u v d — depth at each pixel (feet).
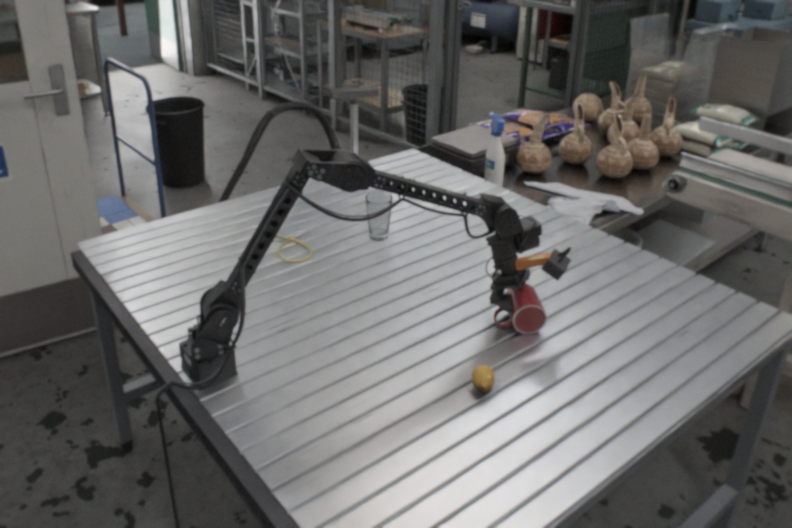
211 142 16.542
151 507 6.915
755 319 5.501
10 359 9.057
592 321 5.491
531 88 18.231
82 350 9.240
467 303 5.731
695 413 4.588
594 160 9.457
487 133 9.322
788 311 7.762
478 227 6.980
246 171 14.901
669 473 7.284
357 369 4.962
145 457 7.523
